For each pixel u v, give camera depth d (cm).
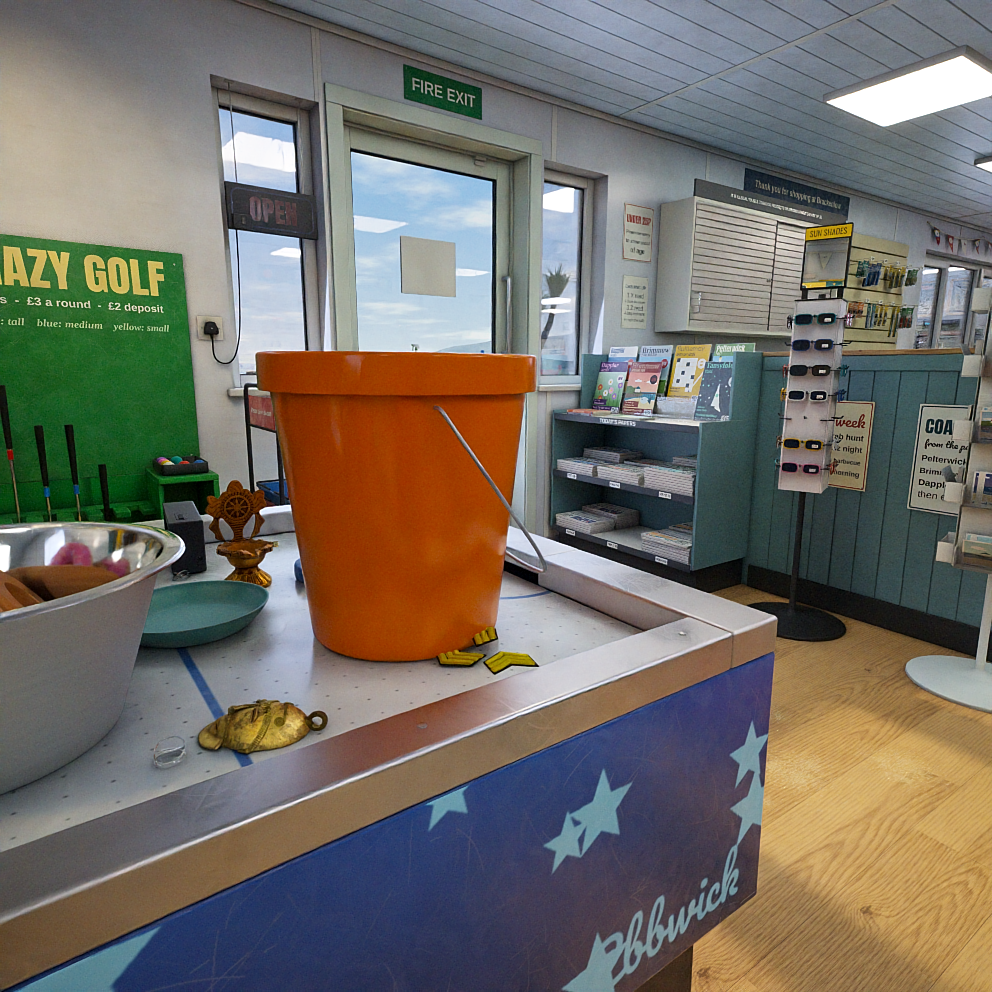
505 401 57.7
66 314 226.1
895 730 192.4
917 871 139.5
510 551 85.0
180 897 32.8
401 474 54.1
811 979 114.9
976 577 239.5
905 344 588.9
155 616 69.1
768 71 302.1
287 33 254.5
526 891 47.5
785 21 259.7
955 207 558.9
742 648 59.5
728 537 303.5
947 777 171.2
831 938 123.0
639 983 57.7
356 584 57.3
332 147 269.2
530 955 48.8
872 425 262.2
